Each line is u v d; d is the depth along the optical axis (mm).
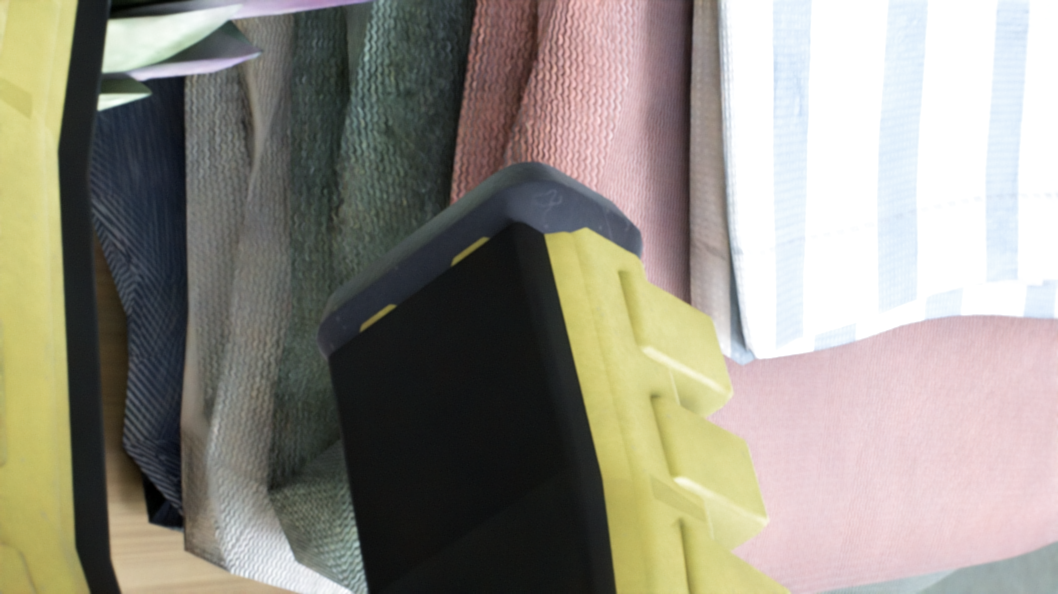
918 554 464
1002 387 477
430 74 360
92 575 132
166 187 406
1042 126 452
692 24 369
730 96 351
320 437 374
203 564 447
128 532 431
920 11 407
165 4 263
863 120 394
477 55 348
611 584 169
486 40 349
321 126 364
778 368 405
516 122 344
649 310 188
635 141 356
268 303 377
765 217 362
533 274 183
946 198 421
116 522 428
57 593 127
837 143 387
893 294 405
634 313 187
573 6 346
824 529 432
